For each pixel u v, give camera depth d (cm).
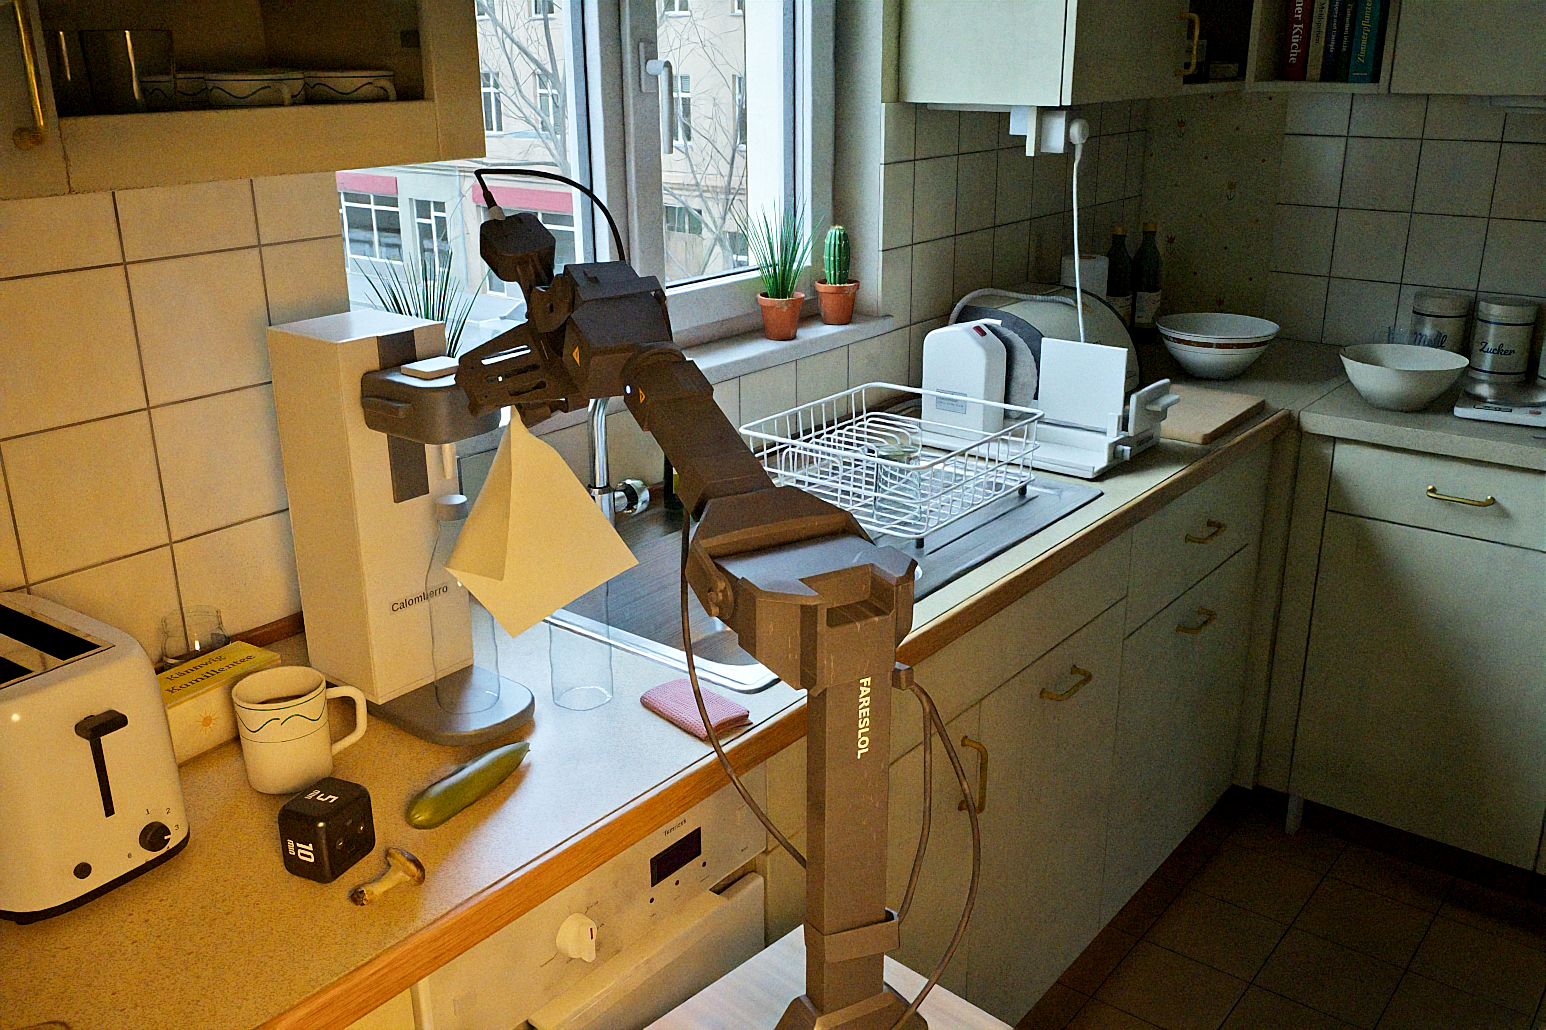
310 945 104.3
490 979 114.3
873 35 230.5
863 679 70.5
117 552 141.2
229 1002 98.2
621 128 199.4
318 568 137.4
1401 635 252.4
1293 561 261.5
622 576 182.8
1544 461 227.1
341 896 110.3
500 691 139.9
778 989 107.2
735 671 148.4
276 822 120.8
